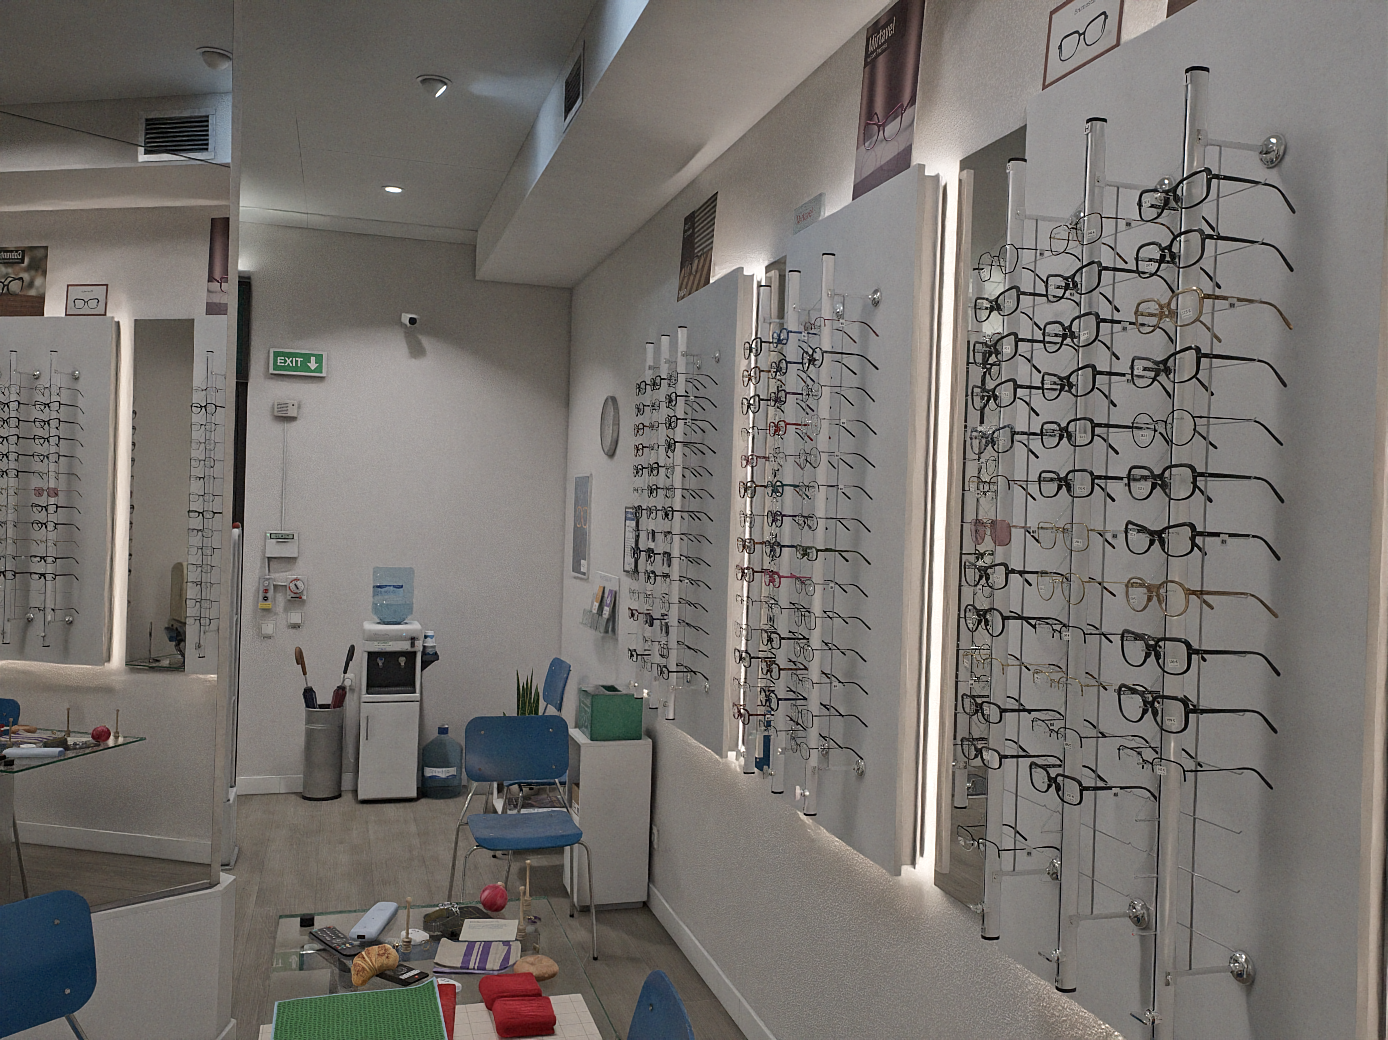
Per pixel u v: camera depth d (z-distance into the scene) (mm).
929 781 2677
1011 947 2181
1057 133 2112
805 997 3335
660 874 4823
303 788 6518
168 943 3331
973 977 2477
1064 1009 2172
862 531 2843
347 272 6692
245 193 6197
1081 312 1786
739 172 4101
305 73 4410
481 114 4794
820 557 2760
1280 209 1607
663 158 4382
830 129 3336
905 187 2678
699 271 4255
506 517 6982
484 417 6933
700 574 4104
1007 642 2000
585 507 6445
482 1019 2137
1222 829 1677
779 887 3549
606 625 5674
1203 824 1713
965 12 2624
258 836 5784
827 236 3103
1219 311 1710
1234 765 1658
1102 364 1966
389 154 5397
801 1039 3356
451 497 6886
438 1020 2108
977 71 2565
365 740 6419
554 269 6520
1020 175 1987
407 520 6815
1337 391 1506
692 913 4386
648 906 4937
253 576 6577
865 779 2790
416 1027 2078
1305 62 1576
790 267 3355
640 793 4898
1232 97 1701
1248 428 1649
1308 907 1530
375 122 4947
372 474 6753
